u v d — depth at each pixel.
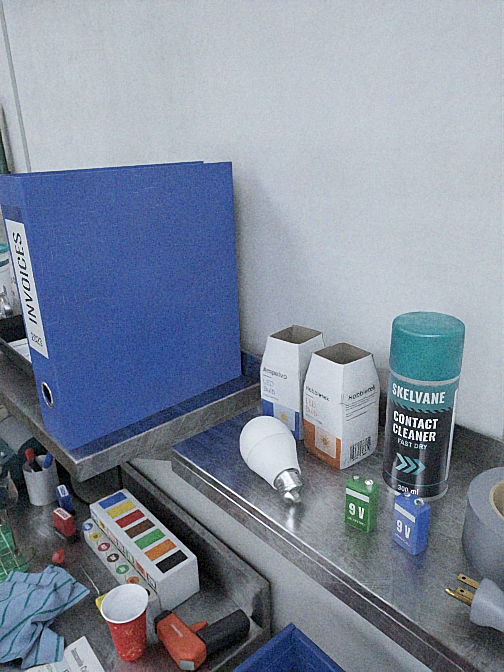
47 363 0.603
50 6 1.005
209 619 0.982
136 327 0.656
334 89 0.577
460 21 0.462
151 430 0.671
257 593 0.937
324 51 0.574
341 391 0.529
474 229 0.500
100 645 0.938
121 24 0.846
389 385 0.500
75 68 0.995
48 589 1.009
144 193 0.620
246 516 0.524
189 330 0.719
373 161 0.564
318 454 0.580
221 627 0.927
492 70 0.452
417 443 0.488
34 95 1.164
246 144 0.702
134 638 0.887
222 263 0.733
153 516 1.125
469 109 0.475
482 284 0.509
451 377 0.466
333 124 0.590
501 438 0.536
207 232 0.701
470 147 0.483
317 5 0.565
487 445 0.544
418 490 0.505
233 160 0.730
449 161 0.501
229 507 0.545
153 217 0.637
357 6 0.531
